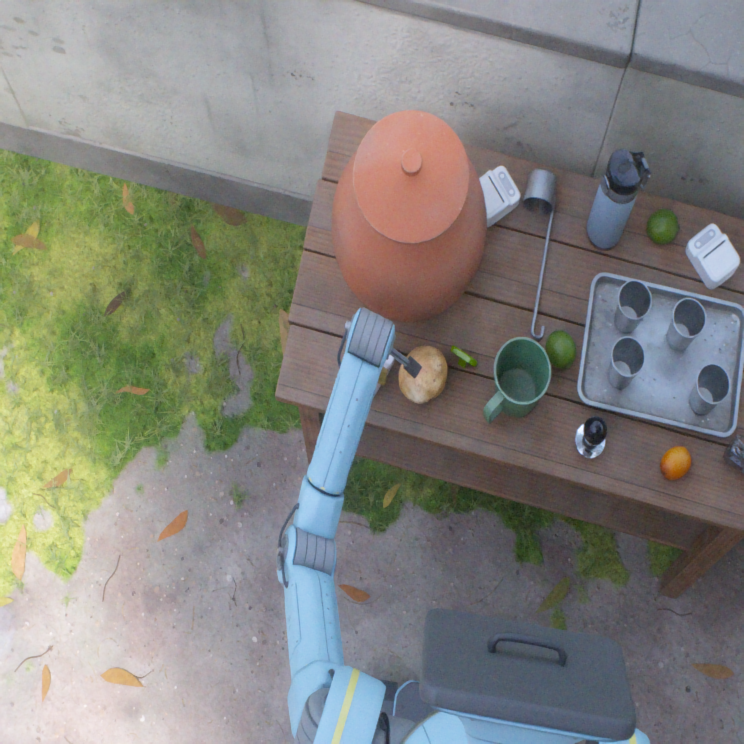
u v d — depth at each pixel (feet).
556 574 10.678
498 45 8.098
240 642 10.688
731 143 8.297
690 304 8.148
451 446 8.331
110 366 11.172
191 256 11.292
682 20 7.673
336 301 8.534
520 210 8.598
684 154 8.579
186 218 11.390
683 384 8.324
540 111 8.641
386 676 10.584
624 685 4.347
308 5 8.291
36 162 11.556
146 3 8.795
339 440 7.115
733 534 8.589
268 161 10.428
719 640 10.520
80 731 10.612
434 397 8.195
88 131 10.832
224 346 11.158
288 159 10.300
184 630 10.726
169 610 10.762
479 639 4.518
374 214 7.452
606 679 4.369
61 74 10.050
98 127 10.713
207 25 8.840
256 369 11.107
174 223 11.386
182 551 10.848
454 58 8.369
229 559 10.818
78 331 11.243
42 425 11.102
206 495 10.926
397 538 10.787
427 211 7.422
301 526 7.260
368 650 10.629
